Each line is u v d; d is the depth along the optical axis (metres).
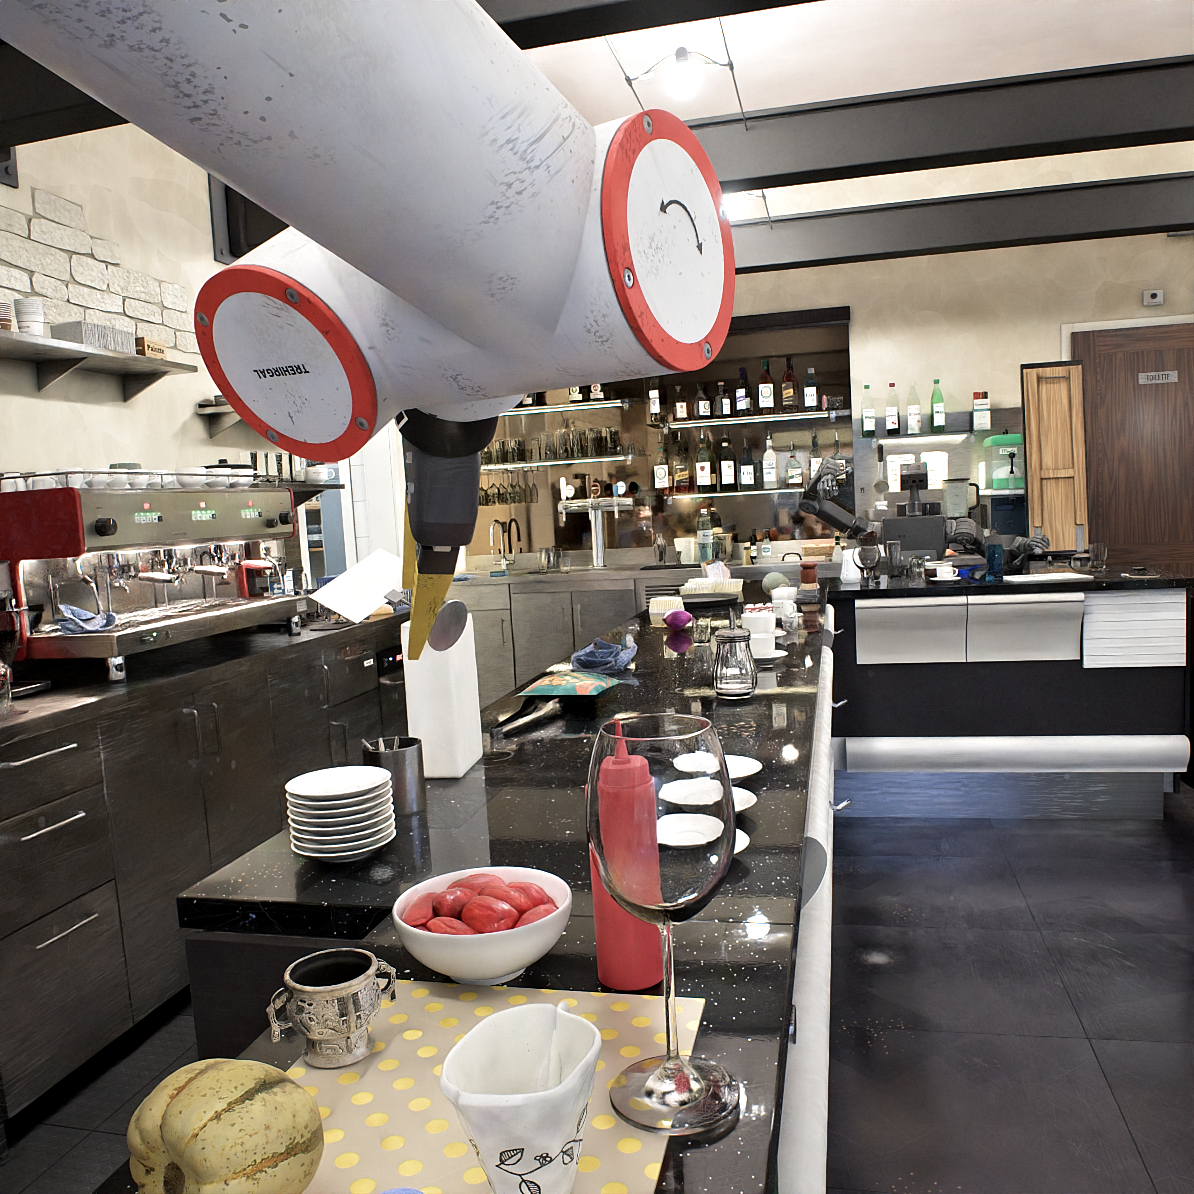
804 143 3.481
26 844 2.112
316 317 0.339
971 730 3.763
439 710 1.403
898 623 3.733
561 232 0.279
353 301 0.339
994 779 3.855
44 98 2.589
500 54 0.250
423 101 0.232
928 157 3.402
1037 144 3.313
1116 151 5.390
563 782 1.353
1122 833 3.610
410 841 1.143
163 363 3.238
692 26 4.485
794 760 1.395
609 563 6.298
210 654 3.019
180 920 1.011
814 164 3.481
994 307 5.627
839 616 3.832
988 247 4.757
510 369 0.329
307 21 0.205
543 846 1.101
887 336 5.780
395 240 0.258
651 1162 0.552
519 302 0.290
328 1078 0.655
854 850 3.625
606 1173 0.545
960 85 3.331
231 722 2.858
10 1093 2.035
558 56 4.718
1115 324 5.478
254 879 1.045
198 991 0.992
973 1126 2.002
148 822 2.496
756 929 0.856
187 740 2.661
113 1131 2.145
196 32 0.196
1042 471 4.977
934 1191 1.820
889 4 4.359
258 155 0.226
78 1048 2.228
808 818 1.227
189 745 2.668
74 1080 2.301
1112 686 3.629
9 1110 2.029
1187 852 3.382
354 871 1.054
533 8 2.267
